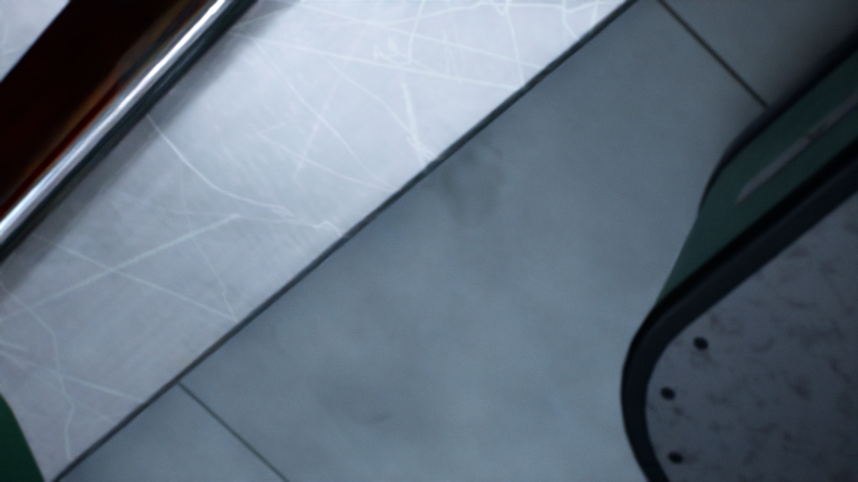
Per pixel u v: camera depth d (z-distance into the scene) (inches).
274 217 9.98
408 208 57.02
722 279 41.16
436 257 57.70
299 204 9.86
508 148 54.36
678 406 43.64
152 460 68.18
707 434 43.79
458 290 58.12
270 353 62.78
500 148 54.46
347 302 60.16
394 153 9.43
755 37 49.34
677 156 52.34
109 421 11.42
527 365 58.80
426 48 9.00
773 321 41.25
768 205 41.02
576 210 54.70
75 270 10.78
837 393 41.70
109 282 10.73
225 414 65.32
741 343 41.92
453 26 8.87
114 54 8.91
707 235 43.76
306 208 9.86
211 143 9.85
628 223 54.26
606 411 58.65
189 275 10.46
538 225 55.53
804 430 42.64
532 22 8.69
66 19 9.60
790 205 39.55
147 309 10.74
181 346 10.81
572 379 58.43
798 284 40.45
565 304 56.84
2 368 11.52
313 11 9.12
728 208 43.91
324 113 9.45
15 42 9.91
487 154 54.76
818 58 49.00
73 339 11.12
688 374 42.99
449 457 62.39
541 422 59.95
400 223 57.47
